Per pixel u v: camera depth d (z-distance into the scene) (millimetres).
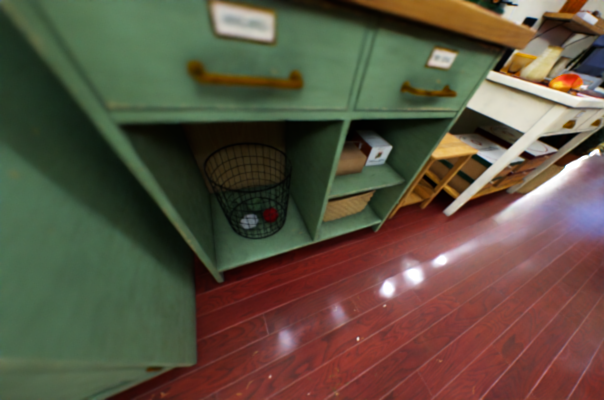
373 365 641
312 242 815
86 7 184
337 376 605
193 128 670
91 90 226
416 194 1240
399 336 714
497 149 1178
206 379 552
